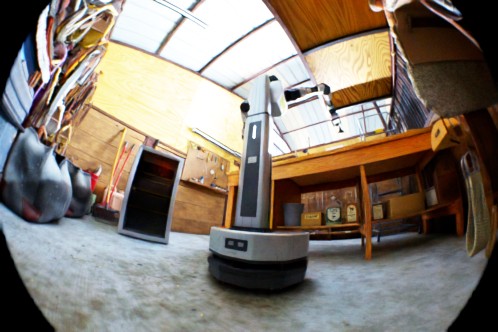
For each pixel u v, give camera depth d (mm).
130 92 1899
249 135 832
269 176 730
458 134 157
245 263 521
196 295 377
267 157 749
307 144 7028
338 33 1089
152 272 460
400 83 1259
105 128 1541
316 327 208
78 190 672
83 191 721
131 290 260
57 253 150
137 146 1973
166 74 2530
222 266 507
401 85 1250
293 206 1471
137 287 294
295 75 3892
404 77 1056
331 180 1927
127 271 369
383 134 2597
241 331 214
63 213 375
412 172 1245
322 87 1116
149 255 672
